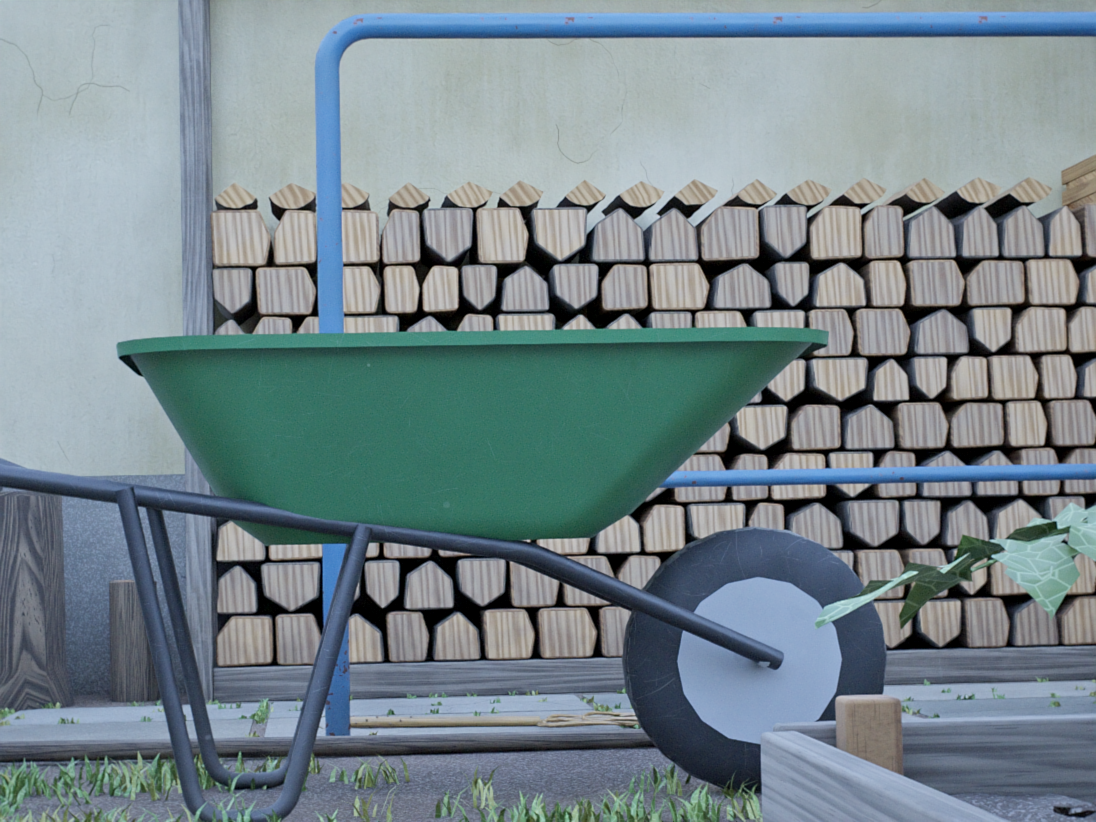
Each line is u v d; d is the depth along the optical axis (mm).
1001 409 5326
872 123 5693
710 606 3171
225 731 4342
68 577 5484
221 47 5569
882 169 5690
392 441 2947
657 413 2965
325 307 4095
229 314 5247
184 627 3365
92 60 5542
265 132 5569
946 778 1775
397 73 5601
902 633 5277
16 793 3179
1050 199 5722
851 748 1730
